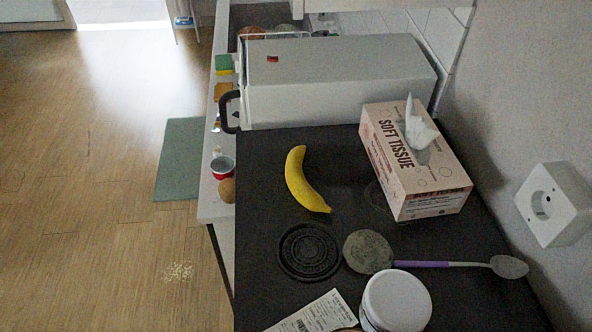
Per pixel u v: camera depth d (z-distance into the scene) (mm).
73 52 3243
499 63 614
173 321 1696
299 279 558
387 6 645
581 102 461
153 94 2847
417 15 892
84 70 3057
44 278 1831
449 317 528
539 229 495
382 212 650
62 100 2786
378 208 656
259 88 751
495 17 616
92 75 3010
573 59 468
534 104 541
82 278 1833
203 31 3516
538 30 523
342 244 606
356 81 764
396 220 636
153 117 2663
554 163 483
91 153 2415
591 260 463
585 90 454
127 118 2653
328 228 619
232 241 1140
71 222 2054
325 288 555
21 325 1679
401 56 829
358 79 768
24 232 2008
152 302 1755
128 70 3063
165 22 3626
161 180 2256
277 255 584
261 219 638
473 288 558
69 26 3485
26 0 3294
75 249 1941
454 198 615
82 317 1705
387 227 629
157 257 1914
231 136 1262
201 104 2769
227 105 1375
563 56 483
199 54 3241
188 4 3301
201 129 2576
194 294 1783
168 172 2304
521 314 532
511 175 603
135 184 2241
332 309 532
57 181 2252
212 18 3533
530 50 541
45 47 3295
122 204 2140
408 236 618
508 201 616
